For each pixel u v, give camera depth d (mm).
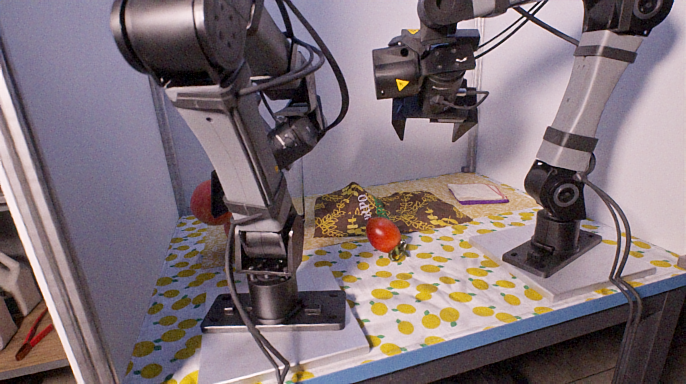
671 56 573
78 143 401
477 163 1095
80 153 403
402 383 469
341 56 913
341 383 426
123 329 448
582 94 513
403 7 919
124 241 498
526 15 588
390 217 797
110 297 424
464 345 466
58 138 358
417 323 486
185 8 257
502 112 960
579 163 538
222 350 441
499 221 770
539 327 497
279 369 393
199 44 266
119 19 269
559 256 578
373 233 637
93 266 393
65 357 1156
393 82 508
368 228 646
